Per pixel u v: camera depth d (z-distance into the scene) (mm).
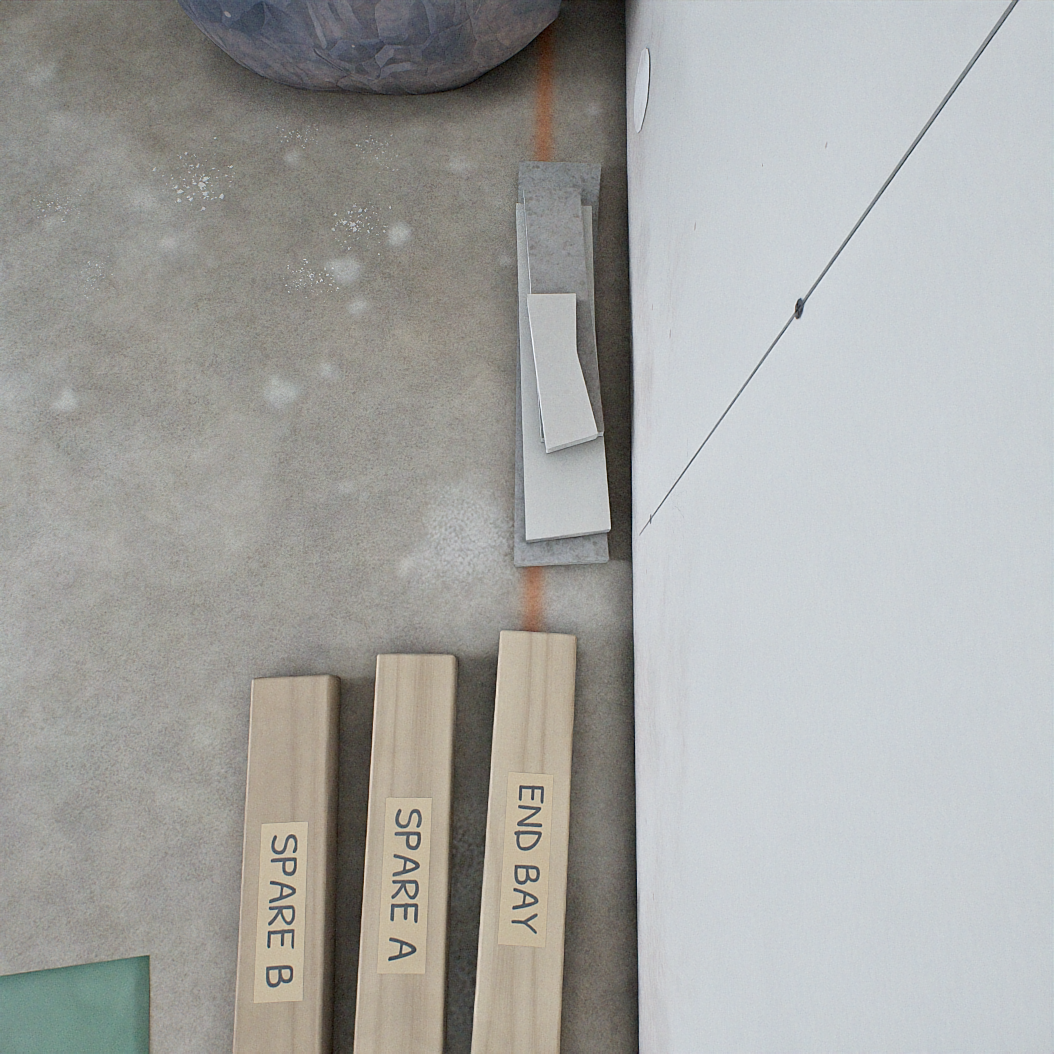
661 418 505
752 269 309
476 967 547
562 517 613
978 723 150
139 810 573
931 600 168
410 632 611
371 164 731
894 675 184
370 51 662
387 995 509
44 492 639
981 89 155
